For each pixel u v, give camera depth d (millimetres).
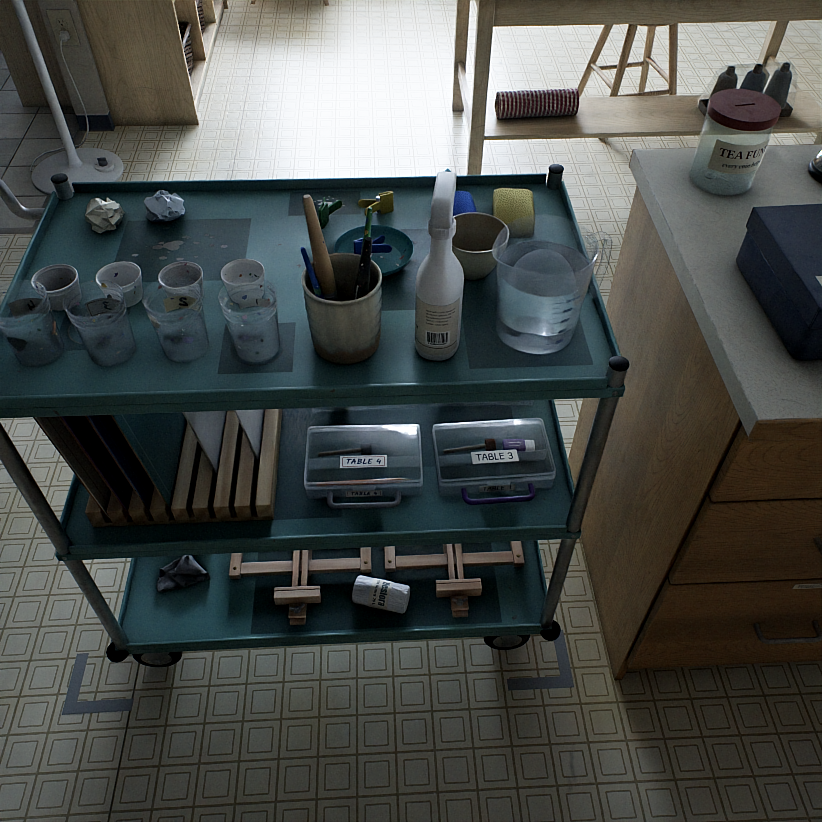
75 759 1552
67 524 1303
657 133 2768
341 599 1601
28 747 1567
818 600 1396
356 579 1569
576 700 1638
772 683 1668
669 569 1327
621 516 1571
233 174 2973
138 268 1134
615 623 1640
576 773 1542
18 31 3074
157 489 1248
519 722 1607
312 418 1464
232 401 1020
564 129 2771
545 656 1702
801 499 1158
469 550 1681
